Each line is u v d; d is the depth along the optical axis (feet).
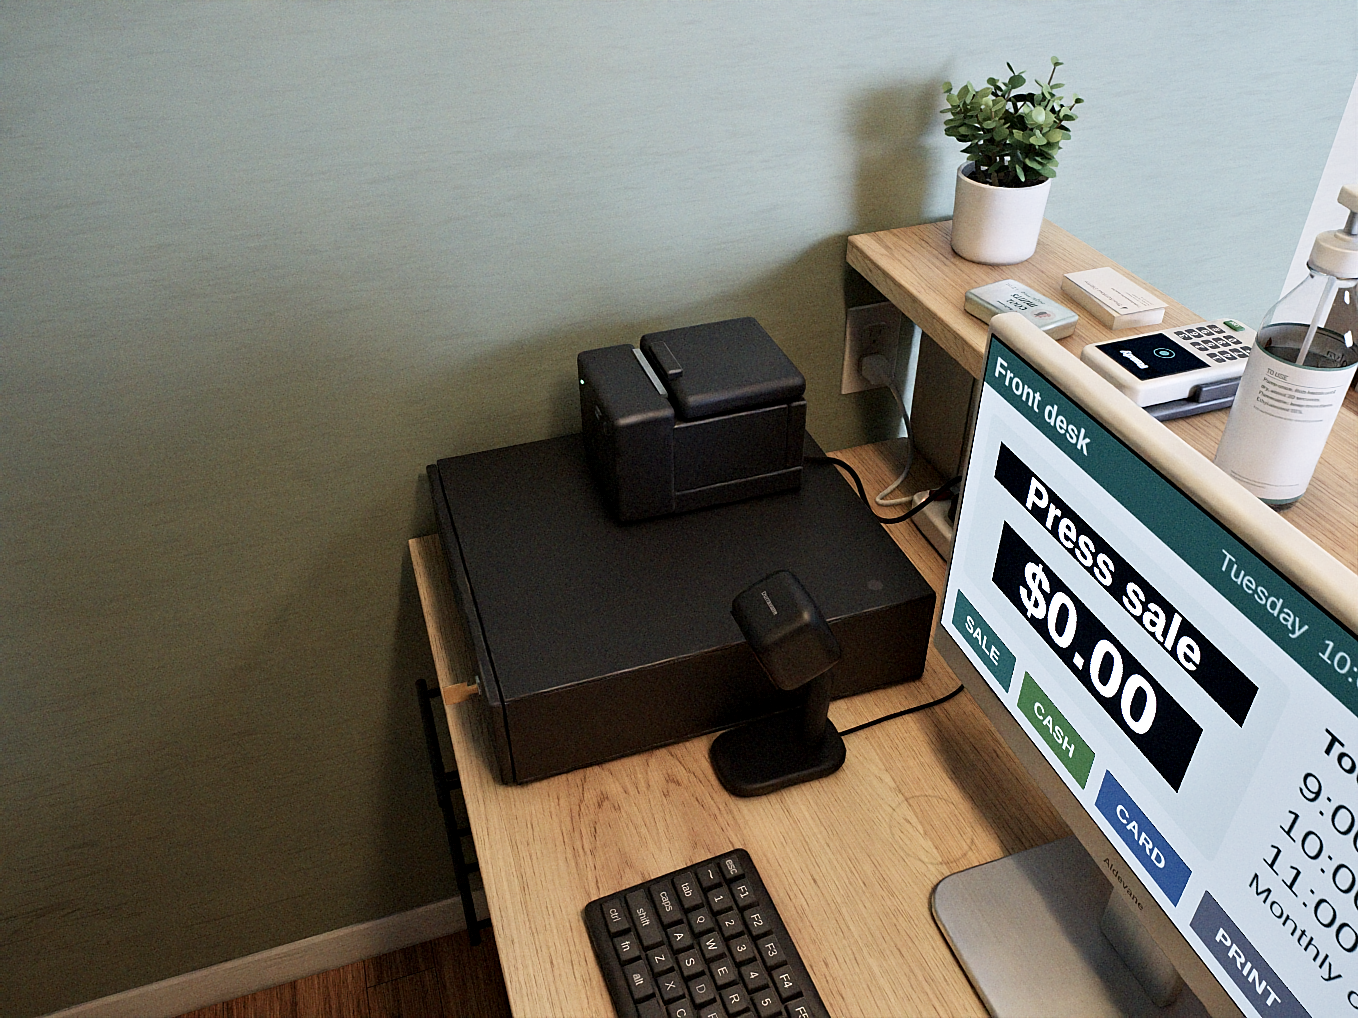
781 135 3.615
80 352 3.287
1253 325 4.863
